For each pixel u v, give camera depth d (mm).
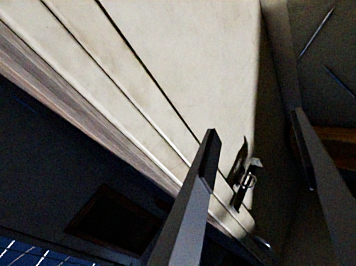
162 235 57
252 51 400
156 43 227
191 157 269
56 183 621
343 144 559
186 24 258
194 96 286
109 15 185
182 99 269
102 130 203
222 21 315
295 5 370
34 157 568
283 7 384
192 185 69
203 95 301
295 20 389
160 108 220
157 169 235
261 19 413
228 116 361
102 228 974
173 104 258
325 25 369
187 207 62
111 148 283
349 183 691
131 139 201
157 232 966
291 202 789
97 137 271
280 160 620
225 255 978
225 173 377
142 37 213
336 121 524
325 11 353
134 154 214
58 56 144
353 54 382
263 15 415
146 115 208
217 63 318
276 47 454
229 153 380
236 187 418
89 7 156
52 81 151
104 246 770
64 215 656
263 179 530
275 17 405
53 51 142
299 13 376
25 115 536
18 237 581
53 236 646
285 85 522
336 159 605
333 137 517
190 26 264
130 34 202
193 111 288
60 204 641
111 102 178
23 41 134
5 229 558
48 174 601
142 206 871
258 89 442
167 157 236
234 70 358
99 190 712
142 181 455
